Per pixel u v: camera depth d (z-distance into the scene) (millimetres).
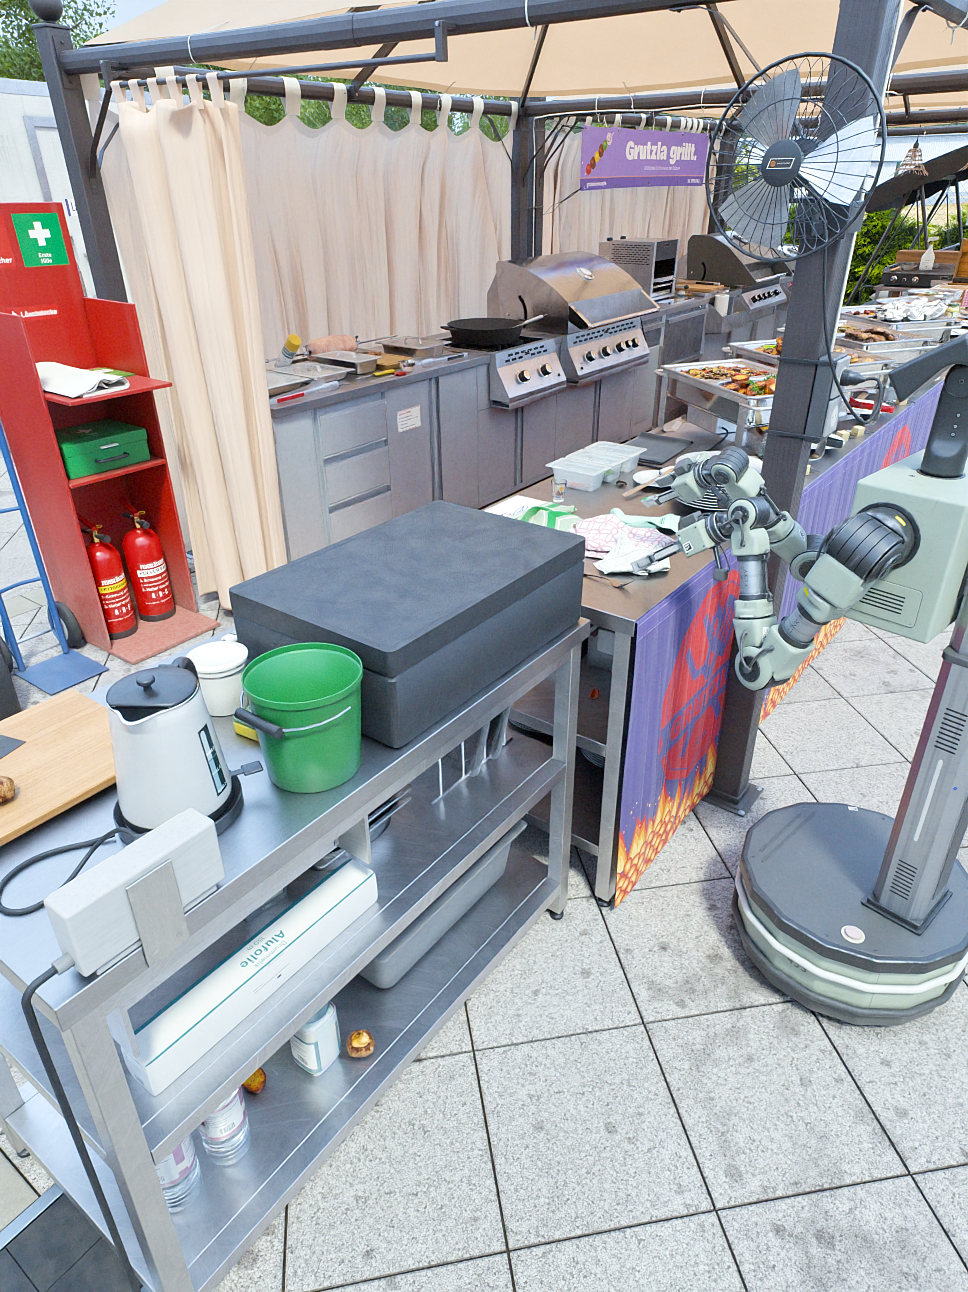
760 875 1992
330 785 1297
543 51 4677
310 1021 1617
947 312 5267
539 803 2315
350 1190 1632
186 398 3272
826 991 1886
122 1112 1114
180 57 2783
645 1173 1657
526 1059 1865
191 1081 1271
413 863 1666
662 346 6027
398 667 1316
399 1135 1722
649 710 1998
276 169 4070
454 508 1866
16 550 4448
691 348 6501
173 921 1064
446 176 5090
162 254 3033
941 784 1686
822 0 3757
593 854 2188
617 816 2095
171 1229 1269
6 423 3192
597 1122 1743
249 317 3004
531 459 5129
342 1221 1585
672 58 4404
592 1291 1487
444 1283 1498
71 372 3070
